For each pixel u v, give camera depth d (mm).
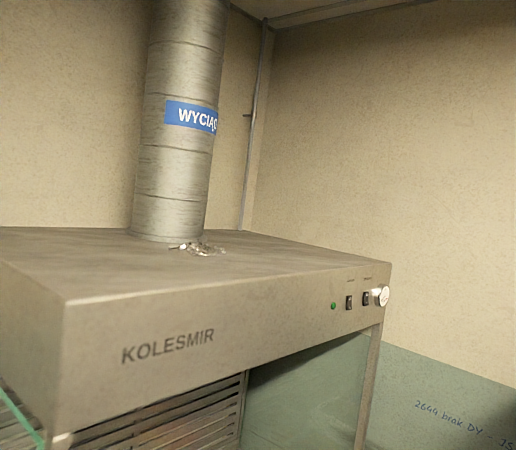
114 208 1239
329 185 1448
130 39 1200
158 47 1048
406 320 1254
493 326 1098
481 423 1111
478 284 1125
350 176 1394
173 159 1053
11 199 1033
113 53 1170
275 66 1630
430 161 1220
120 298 563
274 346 840
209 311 690
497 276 1095
